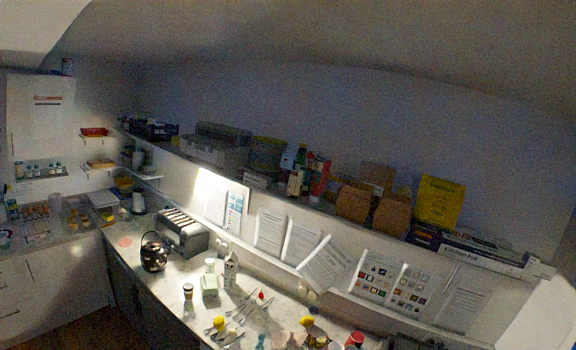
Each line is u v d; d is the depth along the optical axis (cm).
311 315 116.7
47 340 102.3
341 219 82.1
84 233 132.3
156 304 105.1
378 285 104.0
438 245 65.5
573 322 34.4
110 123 179.6
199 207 165.0
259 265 135.7
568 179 54.7
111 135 172.3
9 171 107.5
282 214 128.1
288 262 129.5
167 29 80.5
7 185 104.3
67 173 148.8
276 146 105.8
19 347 82.6
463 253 61.3
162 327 107.5
